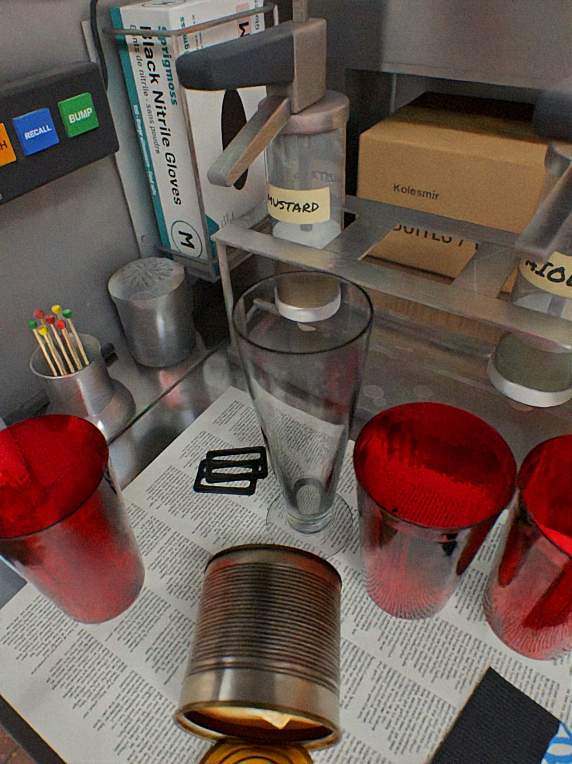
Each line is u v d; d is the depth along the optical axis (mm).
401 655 324
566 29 464
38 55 400
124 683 320
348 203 479
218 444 458
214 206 522
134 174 516
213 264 538
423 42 539
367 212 464
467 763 278
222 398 500
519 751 280
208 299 625
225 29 449
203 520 403
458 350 528
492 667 315
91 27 422
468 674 313
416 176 575
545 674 310
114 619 350
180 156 481
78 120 407
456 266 614
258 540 388
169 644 337
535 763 275
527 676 310
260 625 260
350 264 402
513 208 537
